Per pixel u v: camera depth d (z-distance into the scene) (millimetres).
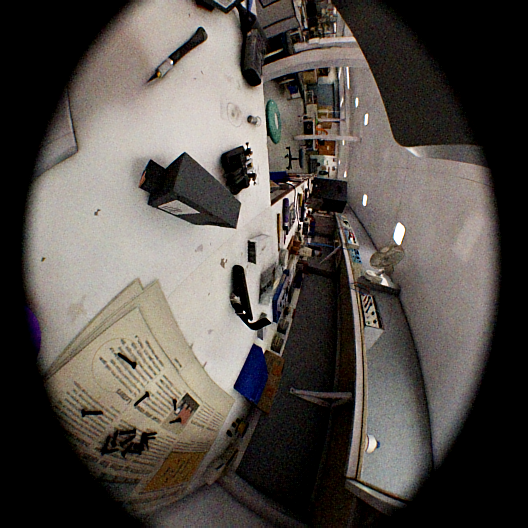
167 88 74
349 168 3843
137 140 70
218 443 287
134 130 63
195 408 182
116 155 55
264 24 333
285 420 530
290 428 491
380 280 1043
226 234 239
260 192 339
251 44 124
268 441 450
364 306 630
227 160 185
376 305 608
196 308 191
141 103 57
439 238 401
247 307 310
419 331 519
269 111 916
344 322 839
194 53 76
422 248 617
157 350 118
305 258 1736
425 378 307
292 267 846
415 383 350
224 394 296
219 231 220
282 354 859
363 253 1664
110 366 58
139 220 94
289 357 833
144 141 77
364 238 2020
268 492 241
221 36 89
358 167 2757
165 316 133
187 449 149
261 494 229
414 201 716
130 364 79
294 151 3630
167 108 85
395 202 1110
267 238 362
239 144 220
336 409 482
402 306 840
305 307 1151
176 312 154
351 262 958
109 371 55
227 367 303
